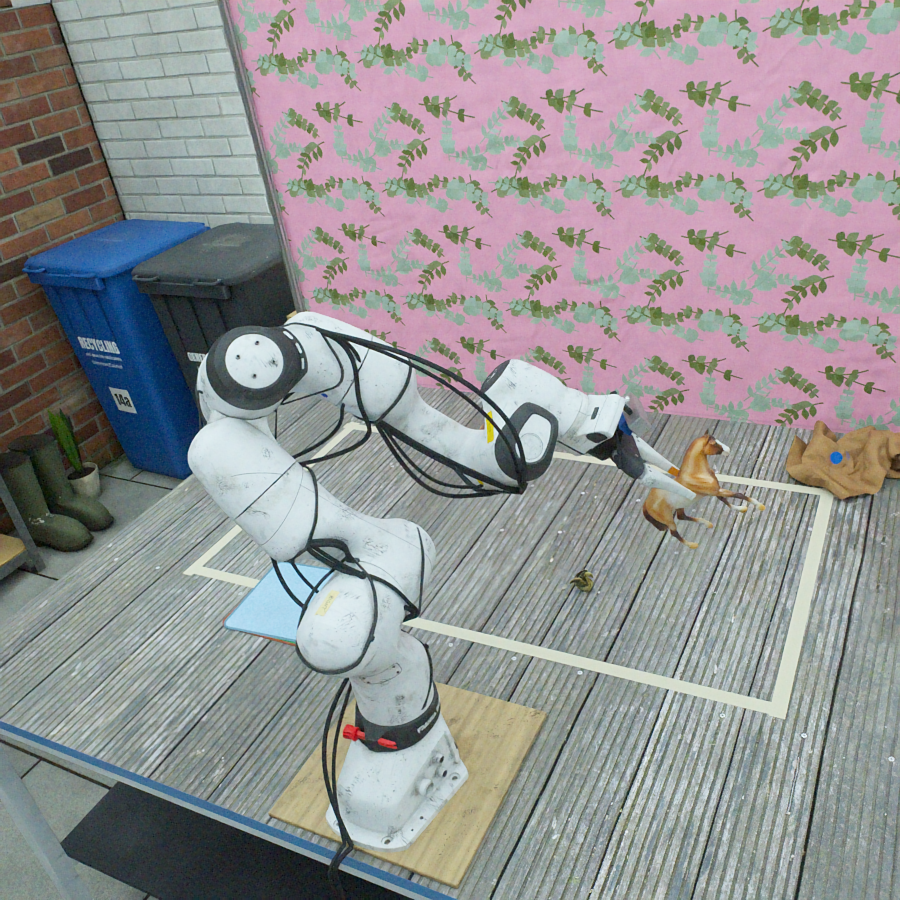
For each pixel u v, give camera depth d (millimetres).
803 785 1229
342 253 2322
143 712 1522
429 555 1209
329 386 1167
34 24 3368
